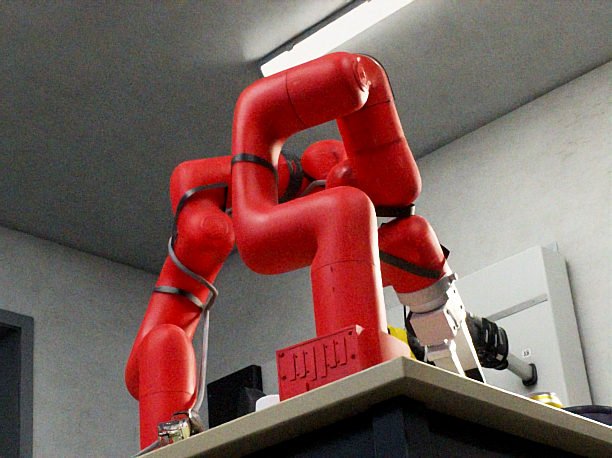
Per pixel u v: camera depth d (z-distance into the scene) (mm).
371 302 1518
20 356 4598
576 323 3930
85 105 4115
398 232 1752
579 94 4189
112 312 4993
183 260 2040
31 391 4570
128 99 4105
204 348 2002
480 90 4231
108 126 4234
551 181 4170
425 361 3761
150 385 1870
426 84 4173
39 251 4849
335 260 1535
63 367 4728
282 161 2090
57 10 3679
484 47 4017
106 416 4785
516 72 4155
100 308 4958
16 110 4107
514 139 4321
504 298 3982
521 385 3853
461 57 4054
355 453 1338
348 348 1435
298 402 1354
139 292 5132
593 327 3916
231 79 4055
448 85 4189
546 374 3804
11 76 3943
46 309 4771
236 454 1436
